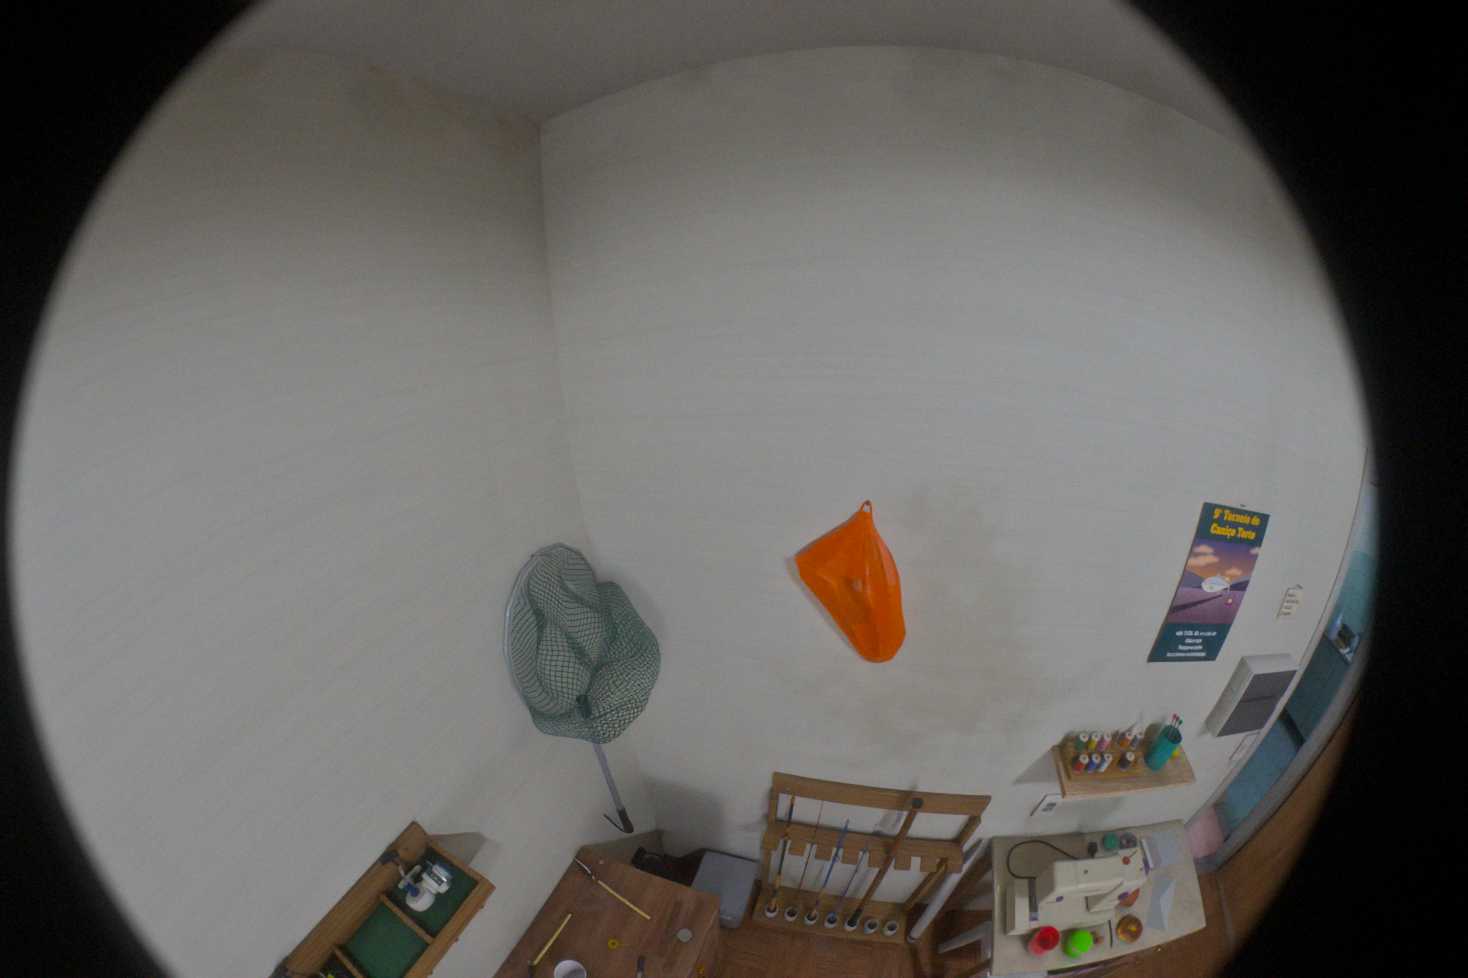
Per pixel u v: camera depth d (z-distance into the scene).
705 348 0.769
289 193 0.280
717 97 0.540
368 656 0.520
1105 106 0.255
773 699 1.054
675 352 0.793
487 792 0.744
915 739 0.945
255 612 0.353
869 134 0.492
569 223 0.746
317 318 0.389
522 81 0.476
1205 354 0.367
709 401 0.809
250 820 0.286
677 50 0.454
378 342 0.491
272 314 0.325
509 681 0.822
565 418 0.940
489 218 0.624
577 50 0.418
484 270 0.649
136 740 0.160
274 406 0.360
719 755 1.229
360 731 0.493
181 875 0.146
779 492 0.832
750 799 1.280
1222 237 0.237
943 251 0.543
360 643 0.508
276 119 0.199
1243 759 0.476
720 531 0.915
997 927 0.695
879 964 1.101
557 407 0.909
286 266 0.321
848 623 0.827
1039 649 0.734
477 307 0.655
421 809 0.583
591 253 0.761
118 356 0.139
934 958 1.049
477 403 0.697
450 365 0.627
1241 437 0.367
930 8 0.251
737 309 0.717
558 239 0.769
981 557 0.723
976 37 0.282
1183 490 0.481
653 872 1.461
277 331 0.339
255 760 0.321
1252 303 0.248
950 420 0.656
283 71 0.156
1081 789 0.646
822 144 0.530
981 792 0.935
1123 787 0.591
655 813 1.552
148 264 0.137
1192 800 0.617
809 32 0.386
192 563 0.270
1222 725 0.475
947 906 1.138
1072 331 0.500
